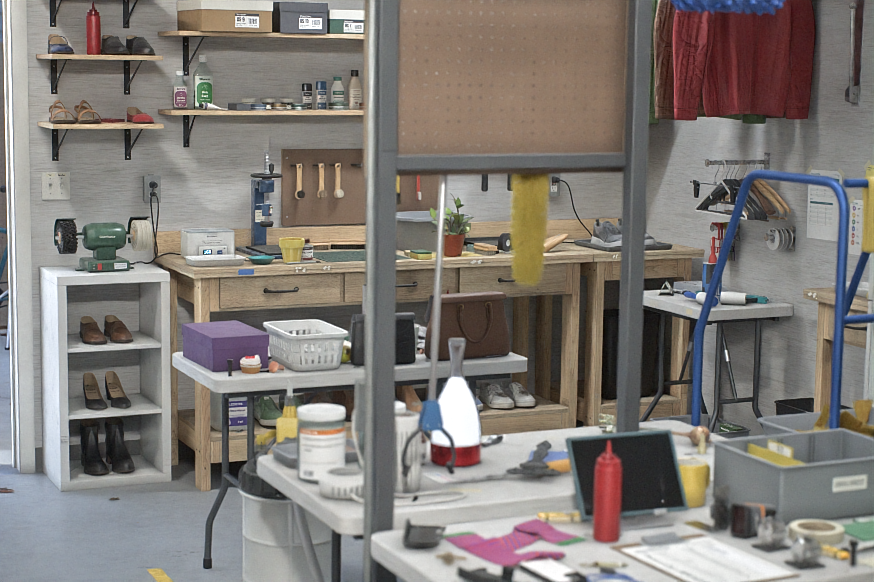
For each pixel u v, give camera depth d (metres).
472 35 3.556
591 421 7.420
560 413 7.332
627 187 3.712
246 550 4.558
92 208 6.942
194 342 5.400
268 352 5.616
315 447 3.863
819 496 3.605
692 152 7.636
